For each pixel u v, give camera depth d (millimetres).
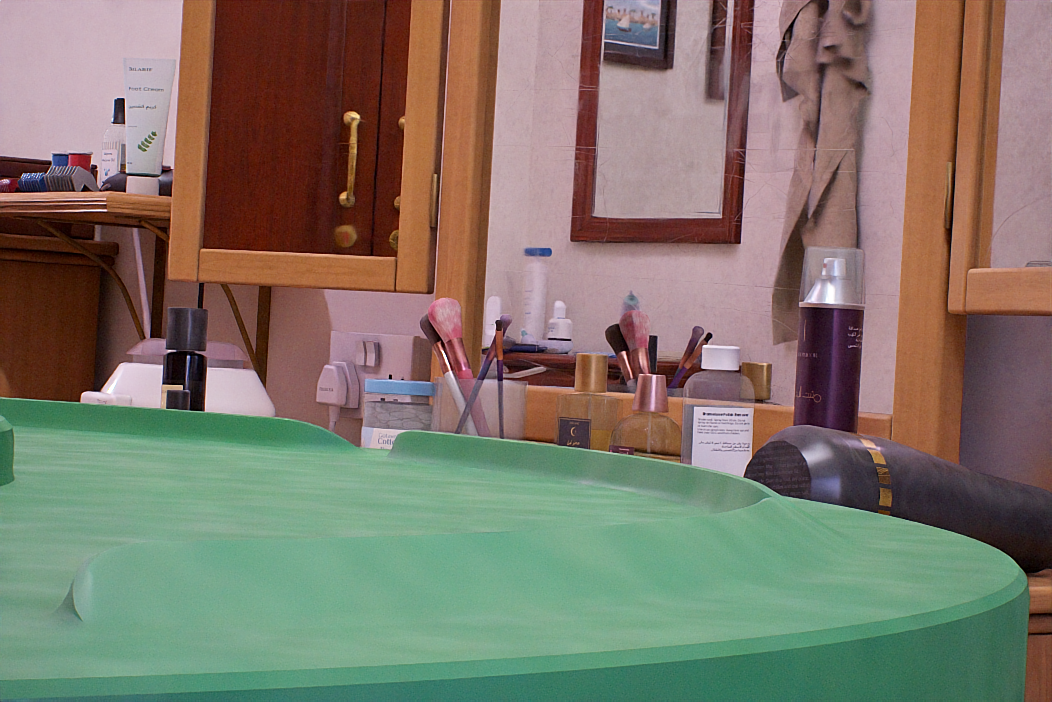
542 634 349
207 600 341
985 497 1668
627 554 417
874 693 391
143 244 3160
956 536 585
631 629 361
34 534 458
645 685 342
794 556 473
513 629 353
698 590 417
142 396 2557
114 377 2601
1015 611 467
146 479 626
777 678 366
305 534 491
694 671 350
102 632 323
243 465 708
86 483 600
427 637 338
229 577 348
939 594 440
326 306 2850
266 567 354
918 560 511
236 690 298
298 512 546
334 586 358
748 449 1846
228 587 346
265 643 323
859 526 600
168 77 2877
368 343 2719
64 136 3325
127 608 332
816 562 479
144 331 3150
